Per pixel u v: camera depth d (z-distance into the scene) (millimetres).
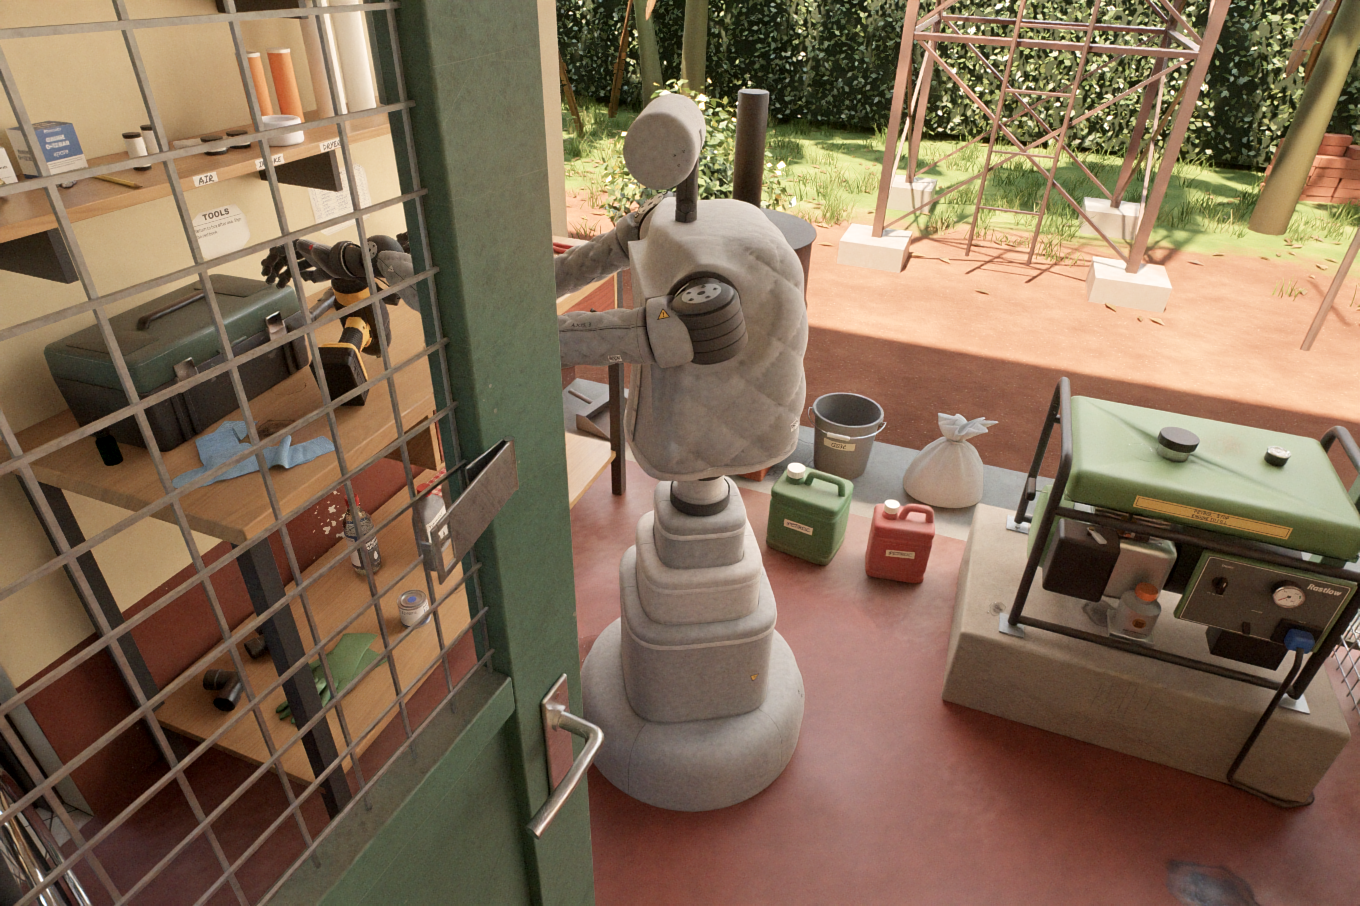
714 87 9272
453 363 558
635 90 9558
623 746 1829
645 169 1255
